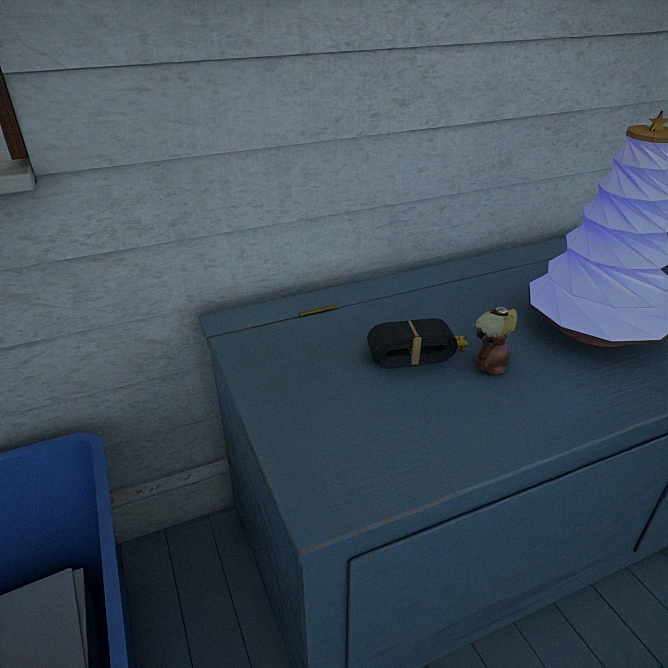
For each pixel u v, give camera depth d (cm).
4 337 74.7
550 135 94.3
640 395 65.2
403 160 85.4
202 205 76.2
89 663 77.7
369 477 55.0
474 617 75.0
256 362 71.2
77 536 85.6
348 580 57.7
